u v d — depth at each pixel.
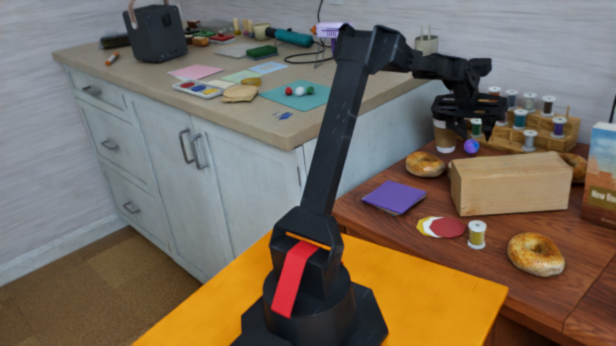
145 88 1.458
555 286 0.796
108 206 2.400
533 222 0.950
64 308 1.984
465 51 1.362
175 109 1.424
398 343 0.674
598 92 1.158
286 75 1.414
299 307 0.637
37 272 2.214
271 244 0.664
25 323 1.932
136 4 2.221
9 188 2.078
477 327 0.686
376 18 1.539
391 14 1.492
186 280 2.056
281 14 1.858
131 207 2.176
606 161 0.866
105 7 2.135
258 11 1.951
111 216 2.417
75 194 2.273
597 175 0.887
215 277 0.835
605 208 0.901
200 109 1.260
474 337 0.671
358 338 0.676
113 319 1.899
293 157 1.082
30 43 1.981
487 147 1.241
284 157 1.109
